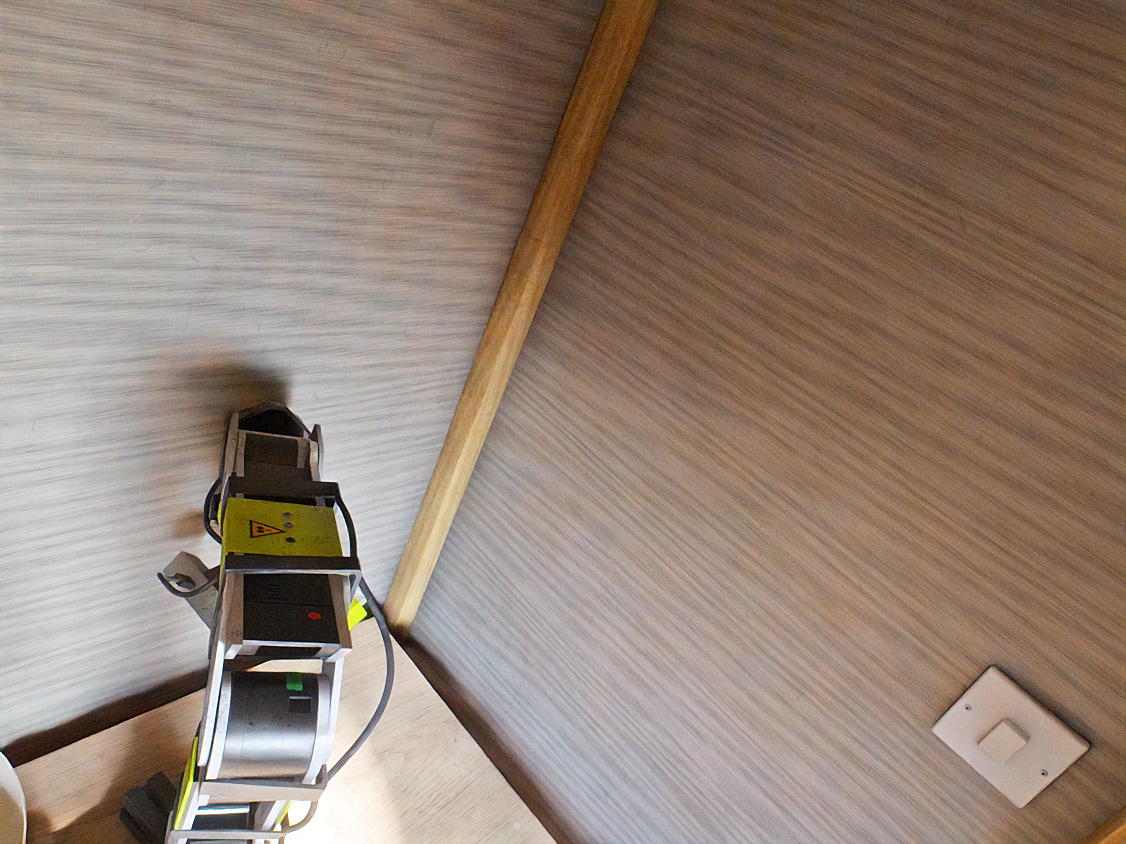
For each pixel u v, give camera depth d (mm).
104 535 772
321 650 454
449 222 828
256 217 676
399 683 1064
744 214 771
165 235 632
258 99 616
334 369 845
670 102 801
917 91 656
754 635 844
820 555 780
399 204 770
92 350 649
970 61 628
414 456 1036
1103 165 585
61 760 846
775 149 740
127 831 816
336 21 620
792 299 754
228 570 479
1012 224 628
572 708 1039
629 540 931
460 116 756
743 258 779
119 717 954
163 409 730
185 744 904
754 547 826
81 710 901
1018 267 631
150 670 940
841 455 750
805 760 830
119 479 744
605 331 901
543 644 1054
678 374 849
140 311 657
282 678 481
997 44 614
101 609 828
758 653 845
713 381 823
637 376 884
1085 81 583
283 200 683
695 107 784
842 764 804
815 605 793
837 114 699
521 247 914
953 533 697
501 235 893
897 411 710
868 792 791
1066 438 630
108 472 731
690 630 896
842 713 794
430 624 1205
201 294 685
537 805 1117
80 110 539
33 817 797
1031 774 681
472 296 923
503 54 746
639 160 835
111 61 534
